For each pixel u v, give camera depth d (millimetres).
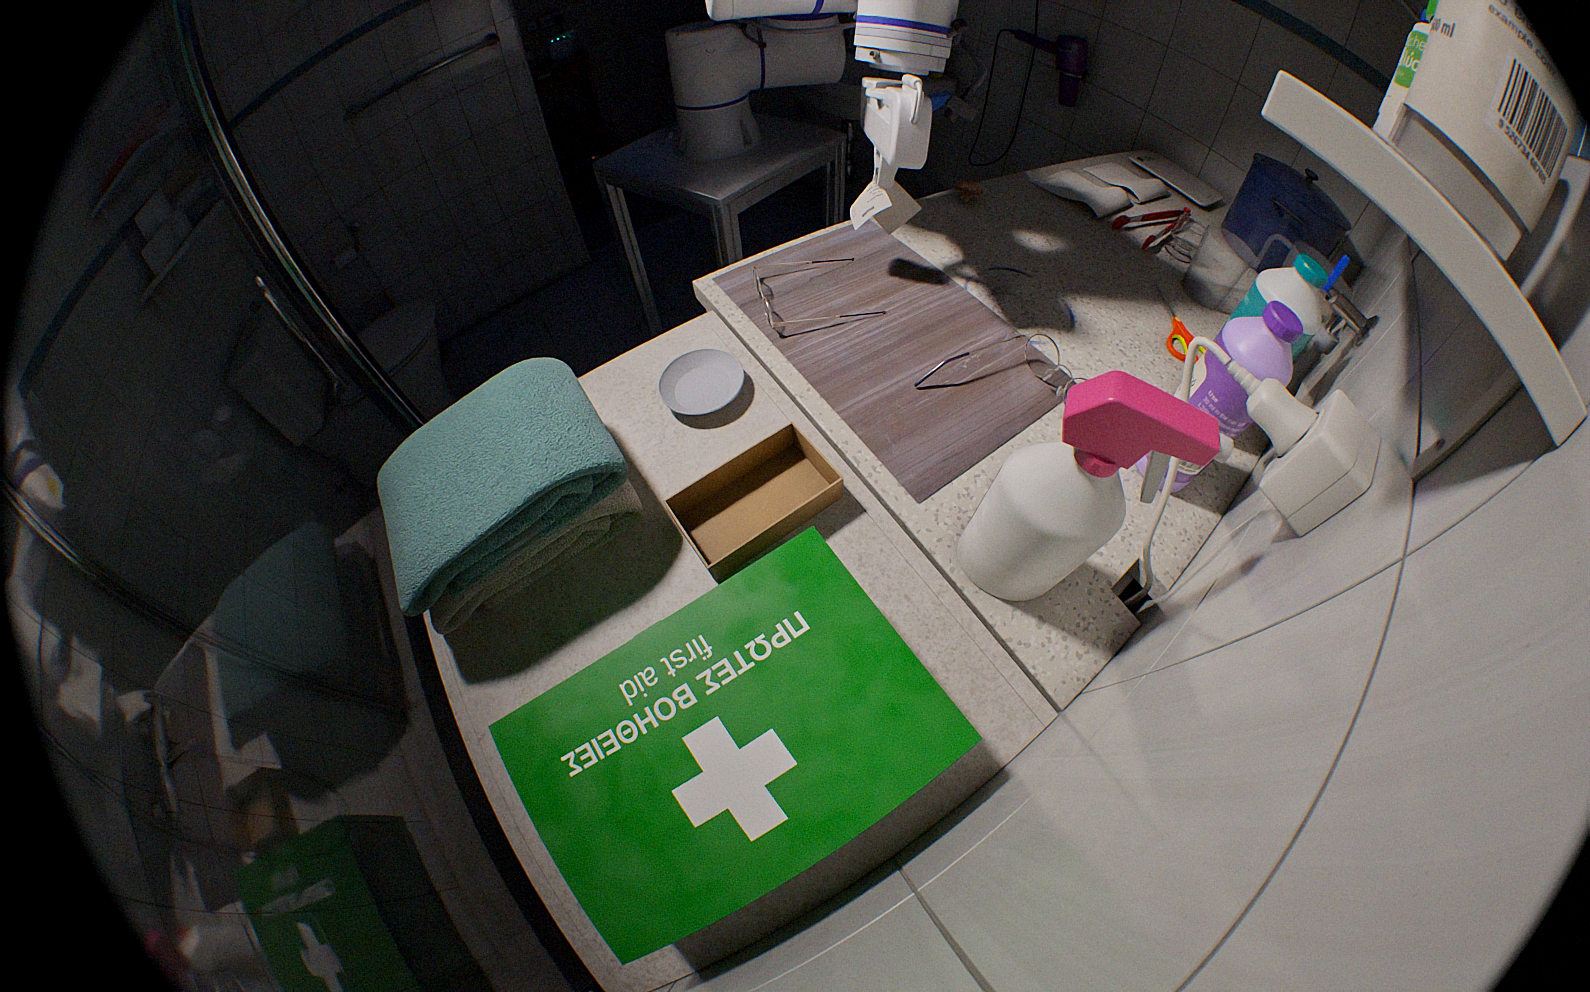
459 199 1426
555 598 397
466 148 1296
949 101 432
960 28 349
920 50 366
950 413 502
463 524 317
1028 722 355
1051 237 689
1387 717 67
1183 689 210
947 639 390
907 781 263
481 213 1535
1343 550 156
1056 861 156
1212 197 841
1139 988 62
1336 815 61
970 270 629
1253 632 190
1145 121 936
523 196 1607
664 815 248
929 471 467
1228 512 442
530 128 1409
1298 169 671
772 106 1962
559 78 1897
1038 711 359
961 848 240
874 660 301
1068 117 1114
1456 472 91
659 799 253
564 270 1996
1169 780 147
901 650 304
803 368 528
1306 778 82
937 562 426
